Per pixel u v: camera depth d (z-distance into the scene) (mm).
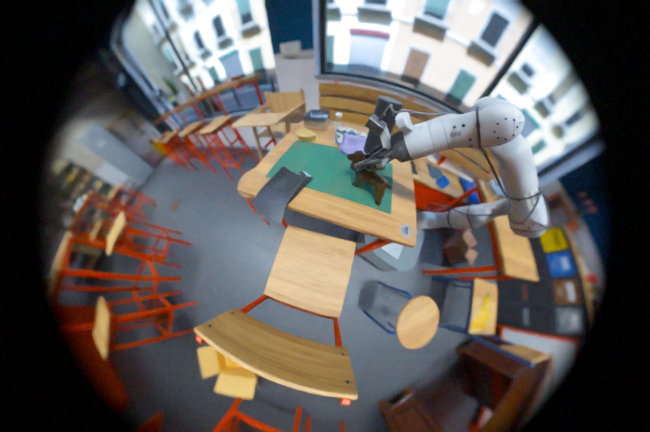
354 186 407
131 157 1024
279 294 489
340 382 134
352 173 434
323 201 382
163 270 803
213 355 465
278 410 350
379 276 929
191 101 640
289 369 148
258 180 421
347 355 220
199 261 917
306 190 400
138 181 1361
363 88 642
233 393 299
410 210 373
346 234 1093
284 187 383
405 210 373
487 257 915
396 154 220
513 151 67
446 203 906
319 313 459
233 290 838
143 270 735
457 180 878
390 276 925
